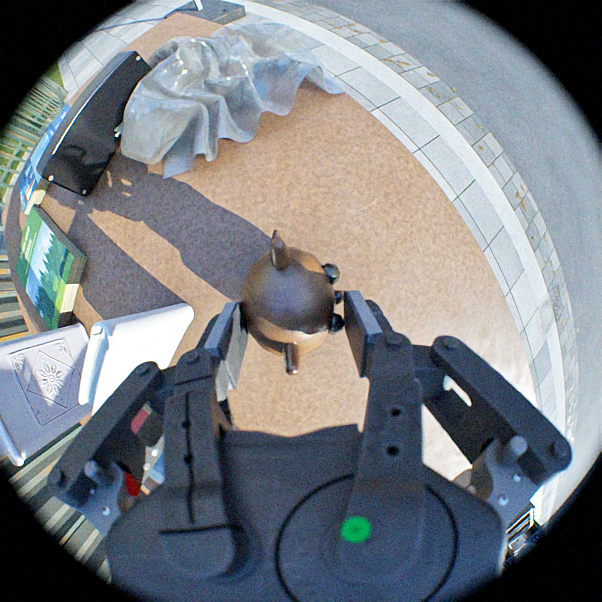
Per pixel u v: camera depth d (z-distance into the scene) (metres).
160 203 0.191
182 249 0.196
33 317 0.203
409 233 0.193
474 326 0.201
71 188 0.153
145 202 0.191
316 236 0.194
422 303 0.199
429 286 0.197
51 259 0.174
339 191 0.191
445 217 0.191
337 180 0.190
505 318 0.200
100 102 0.115
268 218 0.193
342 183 0.190
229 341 0.087
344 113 0.182
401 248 0.195
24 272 0.175
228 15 0.692
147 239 0.195
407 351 0.064
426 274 0.197
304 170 0.189
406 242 0.194
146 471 0.051
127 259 0.196
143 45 0.162
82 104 0.099
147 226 0.193
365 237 0.194
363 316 0.085
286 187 0.191
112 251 0.195
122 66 0.101
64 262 0.175
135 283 0.198
